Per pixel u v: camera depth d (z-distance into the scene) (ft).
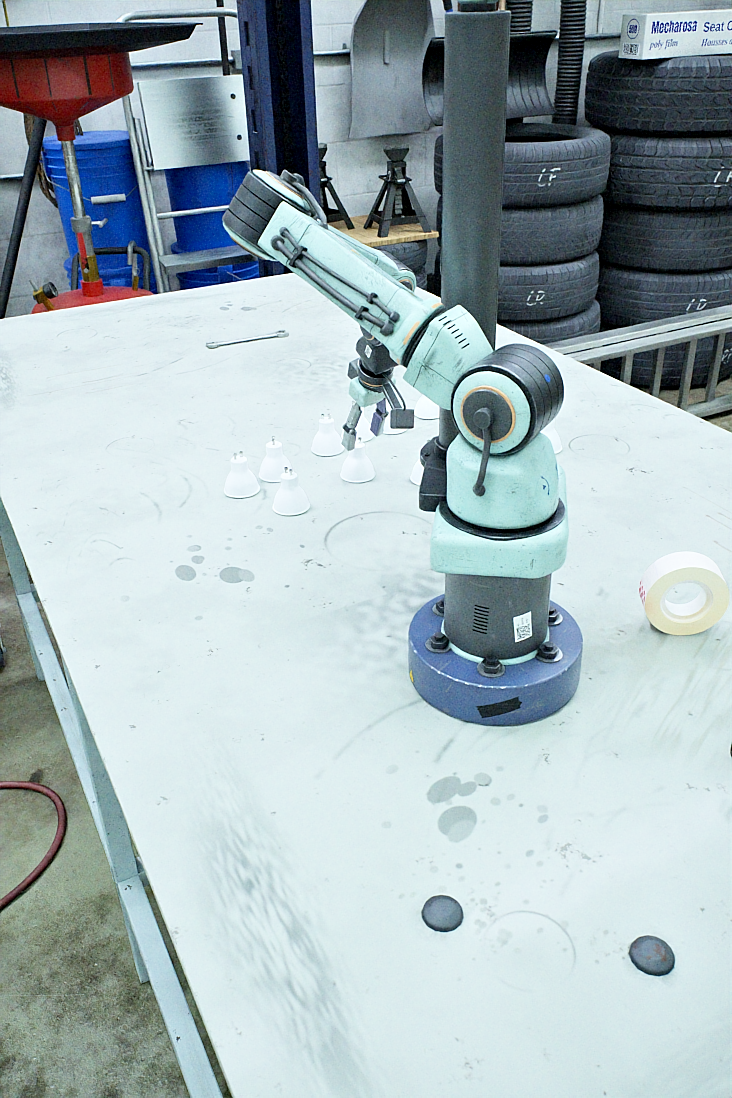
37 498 4.269
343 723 2.902
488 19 2.375
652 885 2.351
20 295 11.030
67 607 3.499
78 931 5.813
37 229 10.795
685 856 2.425
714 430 4.687
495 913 2.294
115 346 6.086
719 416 12.298
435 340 2.554
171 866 2.447
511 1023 2.050
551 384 2.550
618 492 4.152
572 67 12.316
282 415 5.017
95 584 3.630
